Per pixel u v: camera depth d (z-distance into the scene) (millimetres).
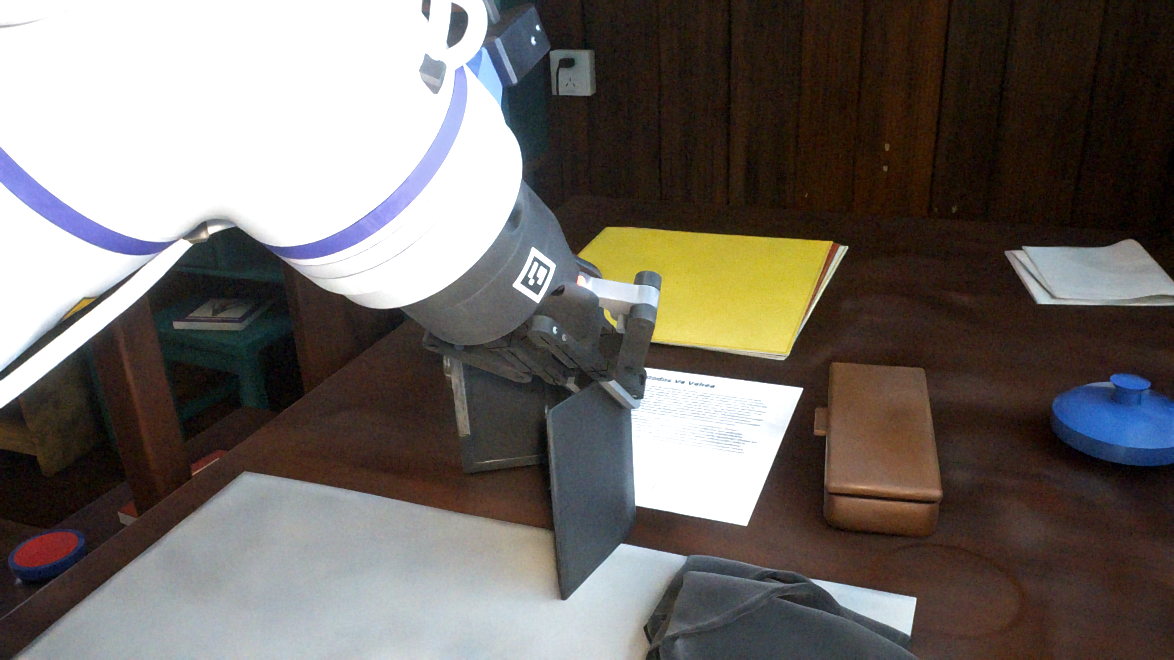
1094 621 488
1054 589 510
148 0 257
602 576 532
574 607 510
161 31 263
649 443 661
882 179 1891
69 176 288
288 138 299
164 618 519
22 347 315
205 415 2396
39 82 275
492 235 366
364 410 723
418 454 662
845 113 1867
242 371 1917
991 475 608
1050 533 553
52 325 339
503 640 490
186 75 274
